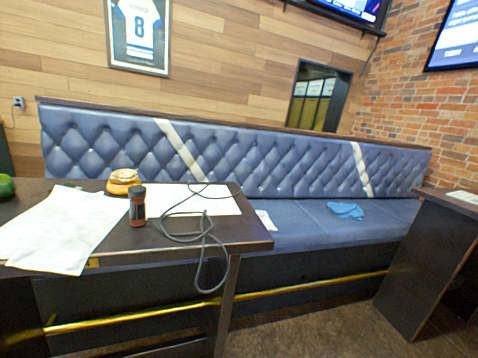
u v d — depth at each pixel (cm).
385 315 153.6
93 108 108.4
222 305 67.6
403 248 143.3
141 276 101.8
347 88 289.5
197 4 202.8
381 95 271.1
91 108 108.1
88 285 94.8
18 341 69.8
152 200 65.8
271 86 255.1
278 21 230.5
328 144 155.5
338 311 153.2
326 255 141.2
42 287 88.5
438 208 125.1
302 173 155.5
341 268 152.6
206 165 130.1
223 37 219.9
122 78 206.3
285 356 119.5
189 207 65.2
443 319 160.5
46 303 91.8
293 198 166.1
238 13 216.1
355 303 162.3
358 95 298.6
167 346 86.9
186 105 233.5
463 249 113.7
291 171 152.1
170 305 106.1
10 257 37.1
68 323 91.3
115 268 86.4
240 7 214.6
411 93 236.3
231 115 253.2
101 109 109.6
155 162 119.7
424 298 130.3
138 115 114.1
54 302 92.8
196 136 122.7
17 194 57.7
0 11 165.8
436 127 212.3
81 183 69.6
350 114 306.6
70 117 101.5
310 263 139.1
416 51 232.8
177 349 89.0
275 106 266.2
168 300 112.9
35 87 189.0
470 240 111.1
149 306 110.3
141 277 102.0
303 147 148.5
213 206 68.2
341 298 164.9
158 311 102.8
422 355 131.9
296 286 130.6
